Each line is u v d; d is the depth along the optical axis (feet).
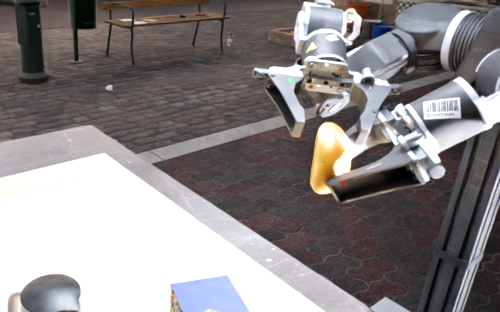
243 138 11.677
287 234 7.896
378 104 1.838
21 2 14.520
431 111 1.526
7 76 16.137
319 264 7.187
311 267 7.115
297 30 2.193
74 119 12.570
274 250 2.866
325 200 8.992
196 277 2.604
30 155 3.996
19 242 2.852
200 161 10.402
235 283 2.568
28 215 3.128
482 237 2.896
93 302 2.403
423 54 2.826
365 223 8.290
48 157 3.970
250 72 17.590
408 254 7.478
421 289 6.724
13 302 1.698
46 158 3.951
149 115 12.992
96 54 19.577
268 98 14.782
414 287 6.759
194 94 14.900
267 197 9.031
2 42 21.165
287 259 2.789
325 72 1.983
